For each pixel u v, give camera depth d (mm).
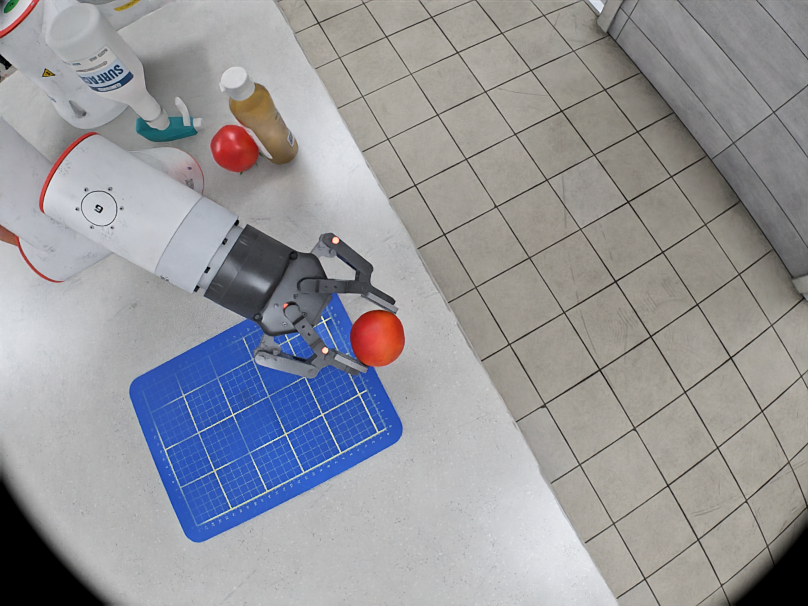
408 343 518
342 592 439
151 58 645
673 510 1144
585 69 1566
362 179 579
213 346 516
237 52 643
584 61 1576
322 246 398
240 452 481
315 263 389
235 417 493
